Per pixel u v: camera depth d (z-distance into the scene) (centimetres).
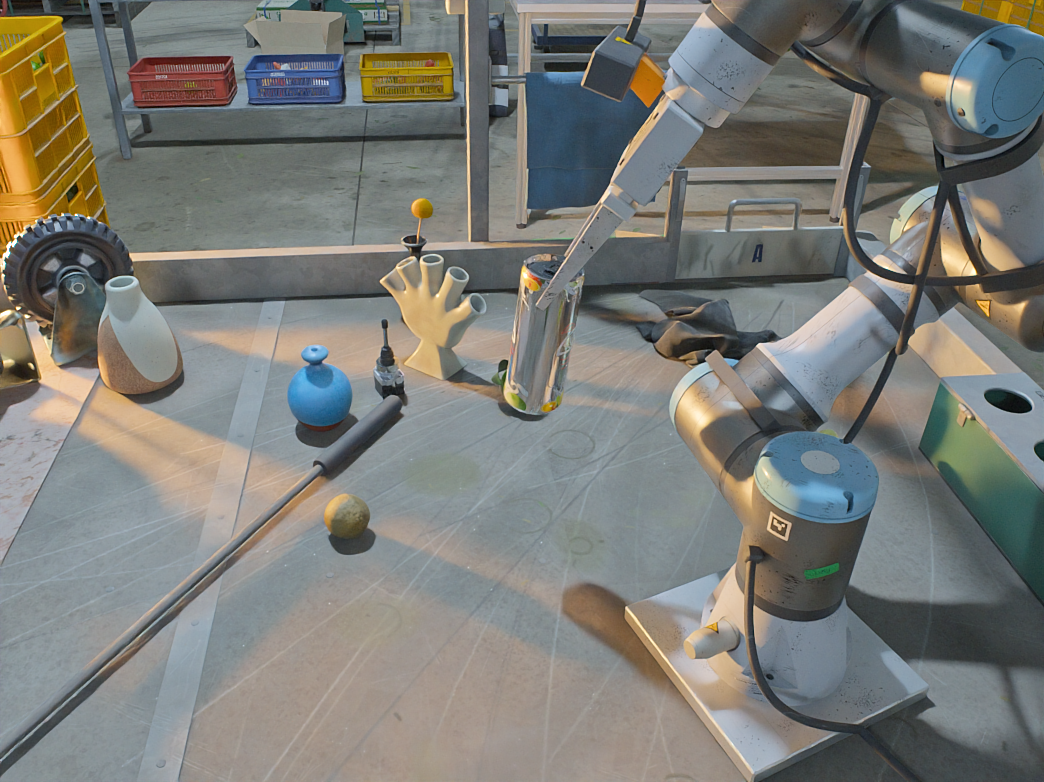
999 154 55.2
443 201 355.8
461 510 94.4
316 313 130.2
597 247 67.5
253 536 90.5
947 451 98.5
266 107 388.6
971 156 55.8
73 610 81.7
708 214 348.9
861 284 74.3
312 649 78.5
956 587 85.9
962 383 97.9
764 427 71.2
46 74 190.6
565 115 126.8
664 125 61.3
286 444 103.6
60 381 113.5
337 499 89.2
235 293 133.1
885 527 93.0
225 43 587.7
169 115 449.7
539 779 68.2
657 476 99.7
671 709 73.8
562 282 69.9
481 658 78.0
